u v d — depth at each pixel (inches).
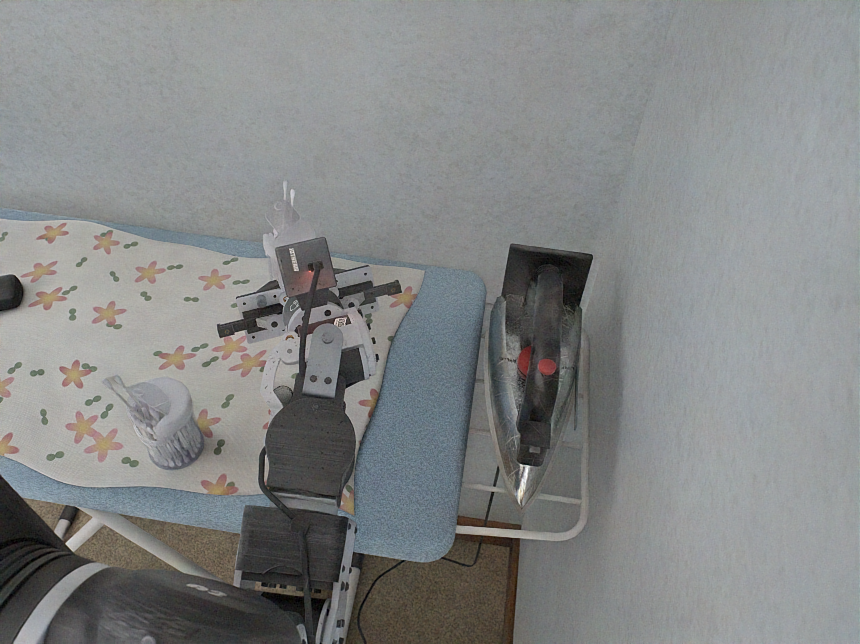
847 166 13.51
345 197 39.95
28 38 35.43
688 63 26.74
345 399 32.40
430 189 38.79
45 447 30.13
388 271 37.45
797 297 14.92
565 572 37.83
